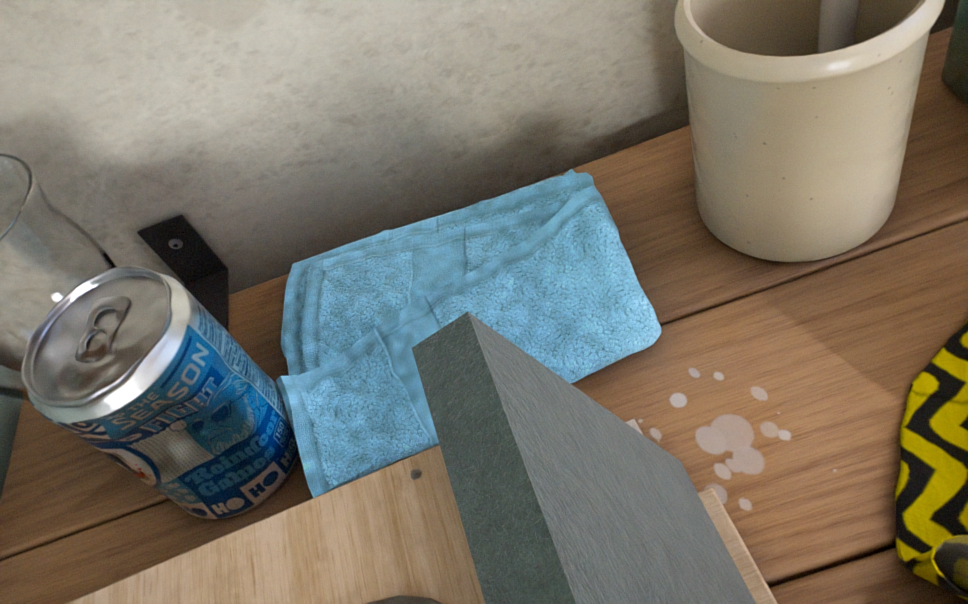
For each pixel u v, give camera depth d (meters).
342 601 0.199
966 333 0.321
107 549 0.377
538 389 0.212
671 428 0.334
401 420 0.354
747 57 0.286
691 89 0.331
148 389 0.289
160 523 0.377
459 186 0.471
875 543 0.286
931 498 0.285
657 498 0.244
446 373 0.196
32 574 0.380
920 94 0.410
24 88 0.369
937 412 0.305
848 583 0.281
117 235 0.444
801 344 0.341
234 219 0.453
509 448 0.176
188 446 0.332
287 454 0.363
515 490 0.170
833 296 0.352
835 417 0.318
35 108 0.378
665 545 0.221
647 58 0.433
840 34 0.324
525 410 0.193
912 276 0.347
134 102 0.386
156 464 0.332
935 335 0.327
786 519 0.299
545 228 0.375
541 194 0.400
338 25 0.379
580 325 0.353
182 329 0.300
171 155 0.413
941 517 0.282
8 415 0.476
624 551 0.191
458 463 0.181
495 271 0.374
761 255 0.368
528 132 0.453
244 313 0.450
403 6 0.379
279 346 0.427
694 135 0.352
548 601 0.154
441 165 0.456
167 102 0.390
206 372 0.311
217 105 0.397
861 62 0.275
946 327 0.328
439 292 0.373
